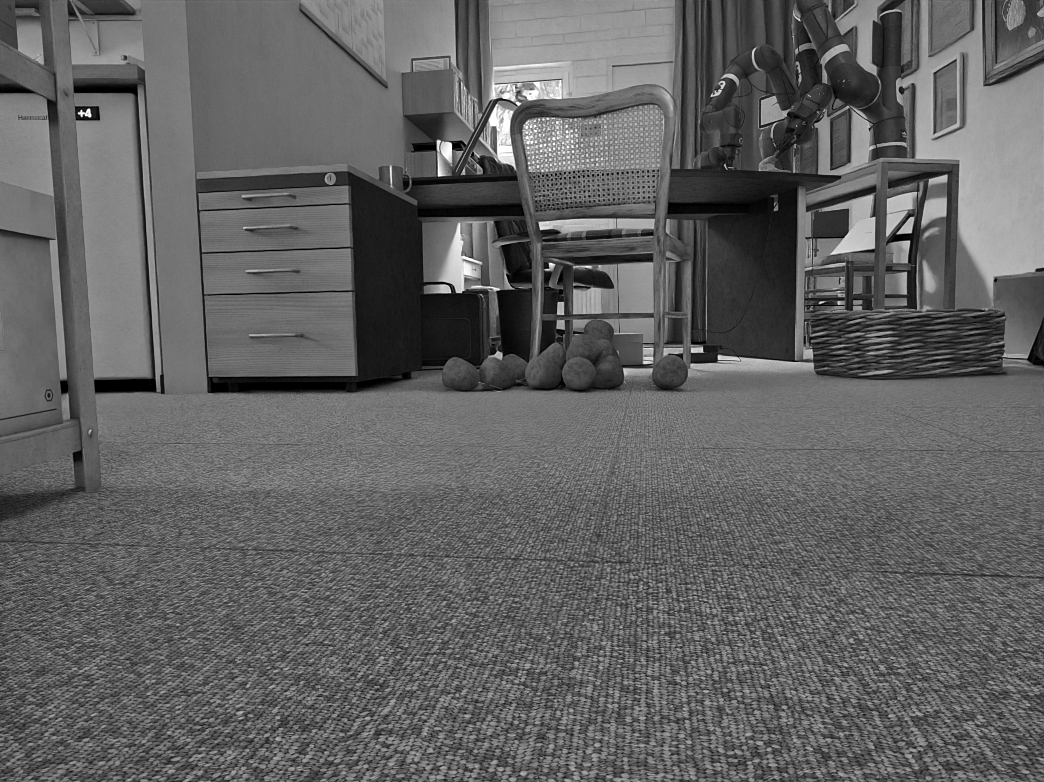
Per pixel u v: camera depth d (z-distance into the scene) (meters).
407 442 1.111
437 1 4.318
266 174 1.926
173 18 1.957
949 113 3.572
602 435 1.145
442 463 0.937
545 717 0.328
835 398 1.616
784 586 0.483
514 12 5.666
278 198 1.927
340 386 2.193
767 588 0.480
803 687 0.350
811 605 0.450
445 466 0.916
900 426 1.183
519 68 5.759
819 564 0.525
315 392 2.004
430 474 0.869
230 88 2.166
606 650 0.393
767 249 3.217
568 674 0.367
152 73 1.967
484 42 5.535
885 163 2.735
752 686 0.352
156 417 1.491
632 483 0.800
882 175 2.737
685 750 0.300
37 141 2.020
